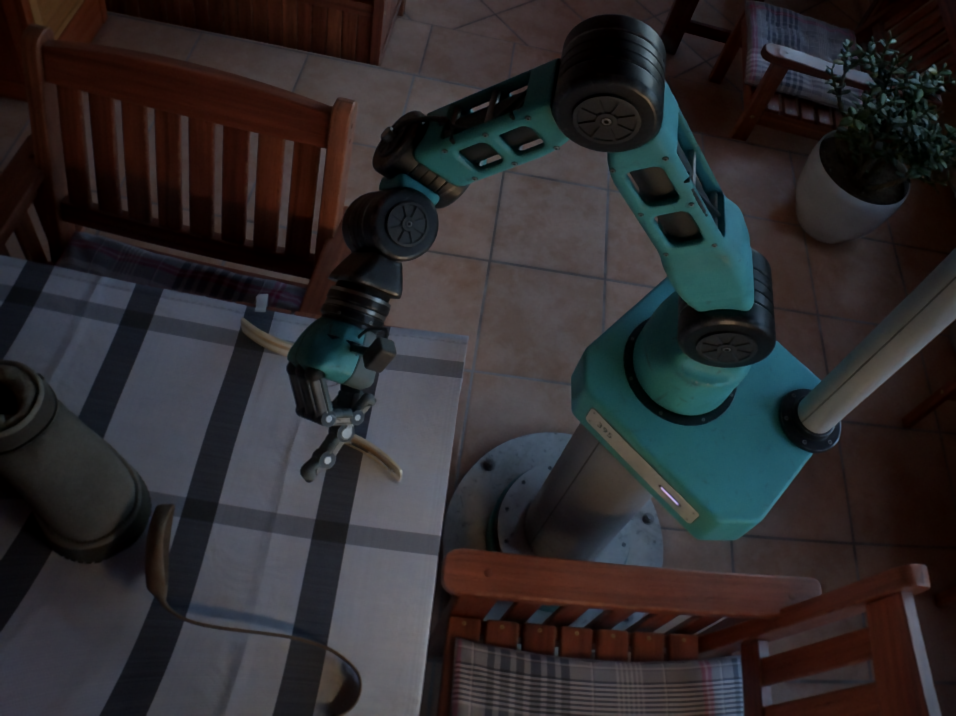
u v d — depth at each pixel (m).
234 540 0.936
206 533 0.931
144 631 0.851
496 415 1.937
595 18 0.750
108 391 1.004
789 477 1.064
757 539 1.907
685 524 1.052
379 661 0.894
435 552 0.997
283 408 1.062
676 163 0.776
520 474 1.814
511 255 2.245
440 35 3.162
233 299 1.444
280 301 1.469
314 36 2.643
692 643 1.325
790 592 1.223
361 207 0.796
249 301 1.441
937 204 2.877
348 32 2.630
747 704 1.195
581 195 2.455
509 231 2.296
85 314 1.060
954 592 1.850
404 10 3.187
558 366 2.065
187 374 1.053
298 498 0.993
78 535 0.848
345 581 0.944
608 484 1.284
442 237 2.223
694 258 0.877
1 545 0.871
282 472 1.008
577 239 2.342
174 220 1.417
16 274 1.064
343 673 0.875
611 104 0.709
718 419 1.092
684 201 0.811
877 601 1.056
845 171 2.477
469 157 0.807
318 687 0.860
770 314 0.968
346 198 2.221
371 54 2.671
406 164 0.806
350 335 0.745
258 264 1.468
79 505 0.850
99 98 1.274
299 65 2.490
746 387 1.137
